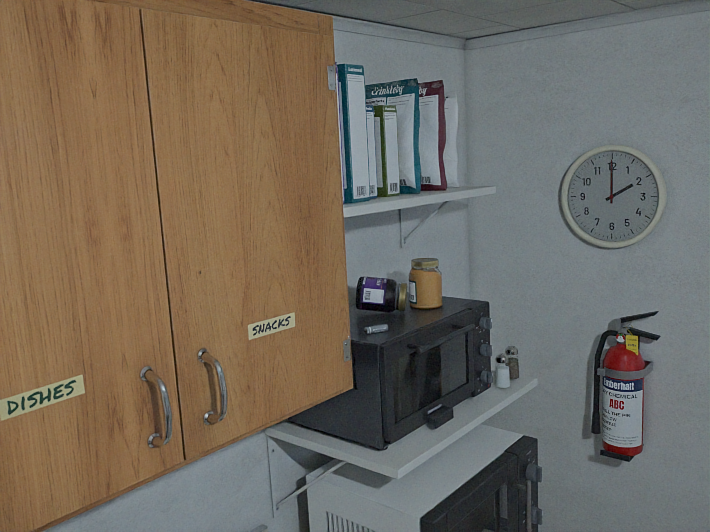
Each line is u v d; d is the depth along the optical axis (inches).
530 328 81.17
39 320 30.70
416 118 60.38
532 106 76.55
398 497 54.39
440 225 79.53
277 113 41.21
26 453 30.63
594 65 71.35
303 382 44.57
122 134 33.30
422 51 74.40
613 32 69.57
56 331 31.36
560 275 77.60
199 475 54.30
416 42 73.42
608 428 71.95
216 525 56.01
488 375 61.95
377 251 70.48
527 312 81.09
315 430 57.92
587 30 71.24
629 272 72.43
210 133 37.42
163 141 35.13
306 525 64.67
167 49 34.95
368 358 51.35
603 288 74.56
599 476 78.41
